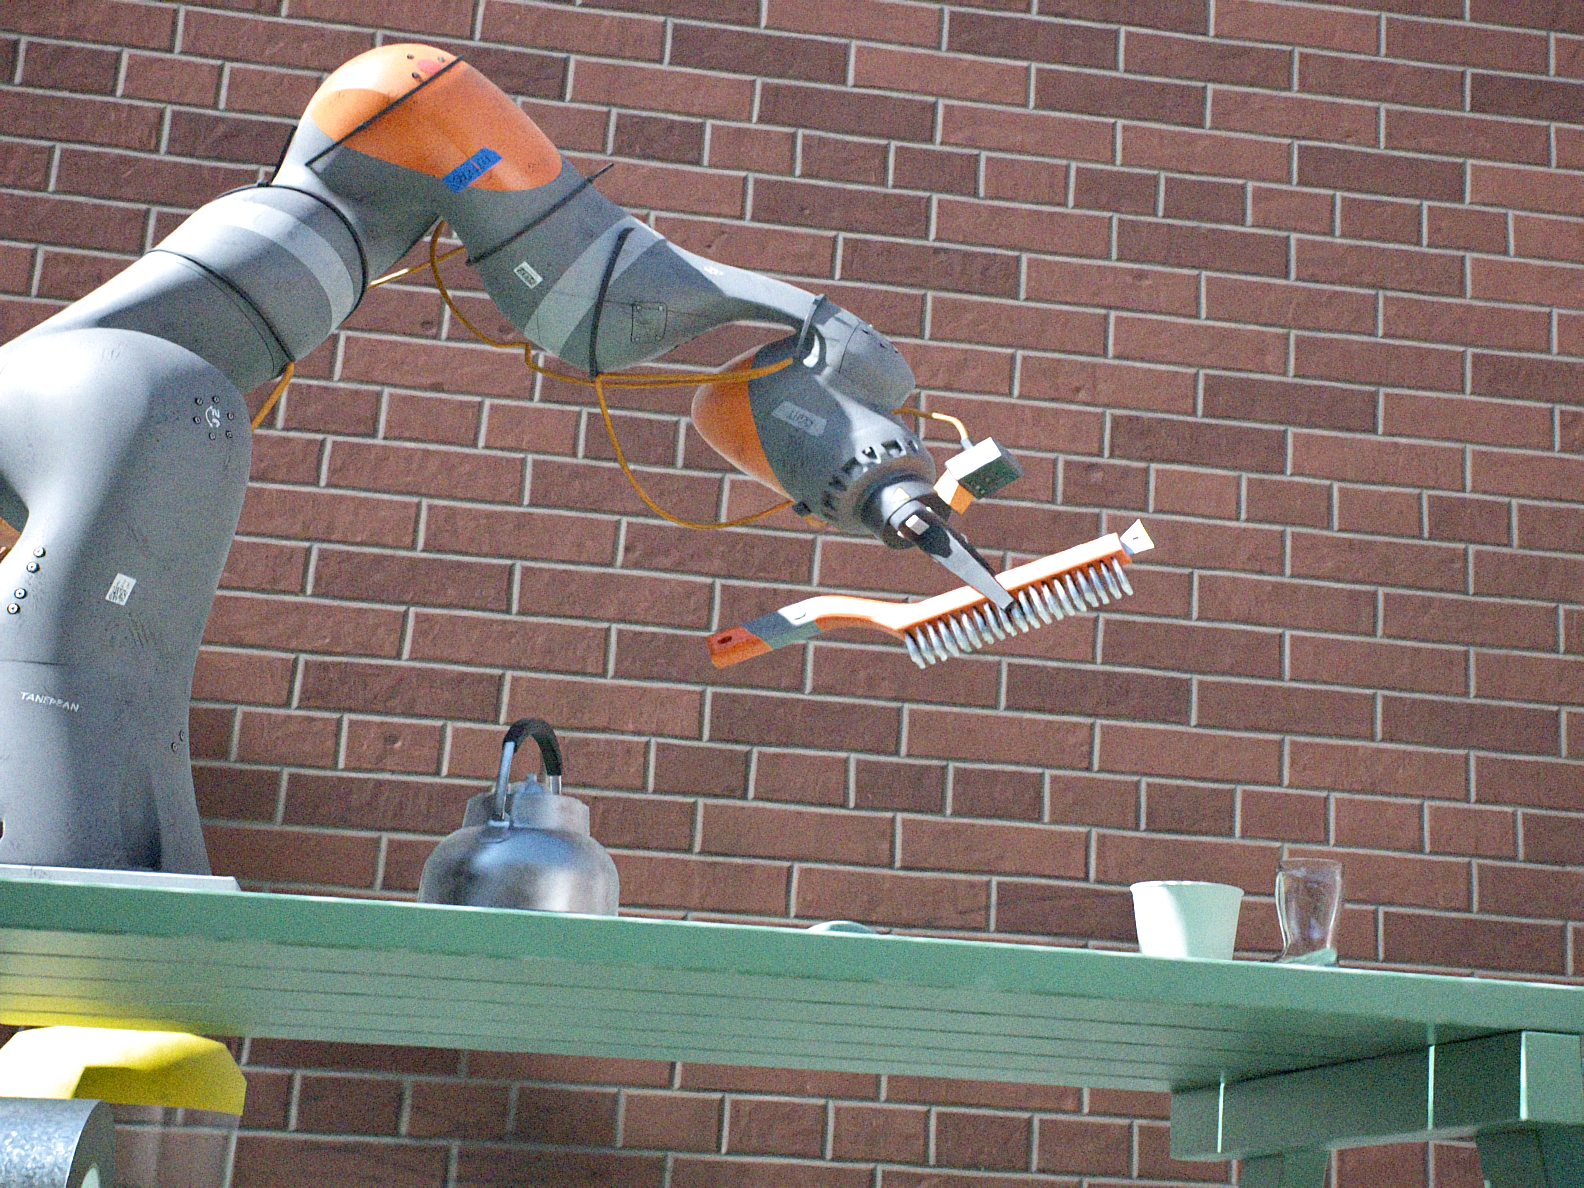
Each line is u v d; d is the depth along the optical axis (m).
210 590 1.876
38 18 3.007
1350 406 3.150
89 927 1.658
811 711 2.924
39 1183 1.400
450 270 3.003
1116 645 3.010
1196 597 3.044
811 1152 2.783
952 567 2.048
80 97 2.988
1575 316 3.238
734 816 2.874
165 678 1.838
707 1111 2.777
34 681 1.783
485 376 2.973
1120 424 3.092
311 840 2.788
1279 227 3.205
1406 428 3.154
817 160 3.124
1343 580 3.082
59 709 1.779
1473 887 2.998
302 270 2.017
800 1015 1.958
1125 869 2.933
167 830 1.790
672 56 3.131
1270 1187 2.325
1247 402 3.128
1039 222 3.151
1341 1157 2.880
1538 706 3.077
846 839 2.888
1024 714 2.966
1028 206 3.155
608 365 2.182
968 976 1.745
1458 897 2.991
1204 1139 2.375
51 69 2.991
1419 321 3.200
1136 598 3.031
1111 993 1.758
